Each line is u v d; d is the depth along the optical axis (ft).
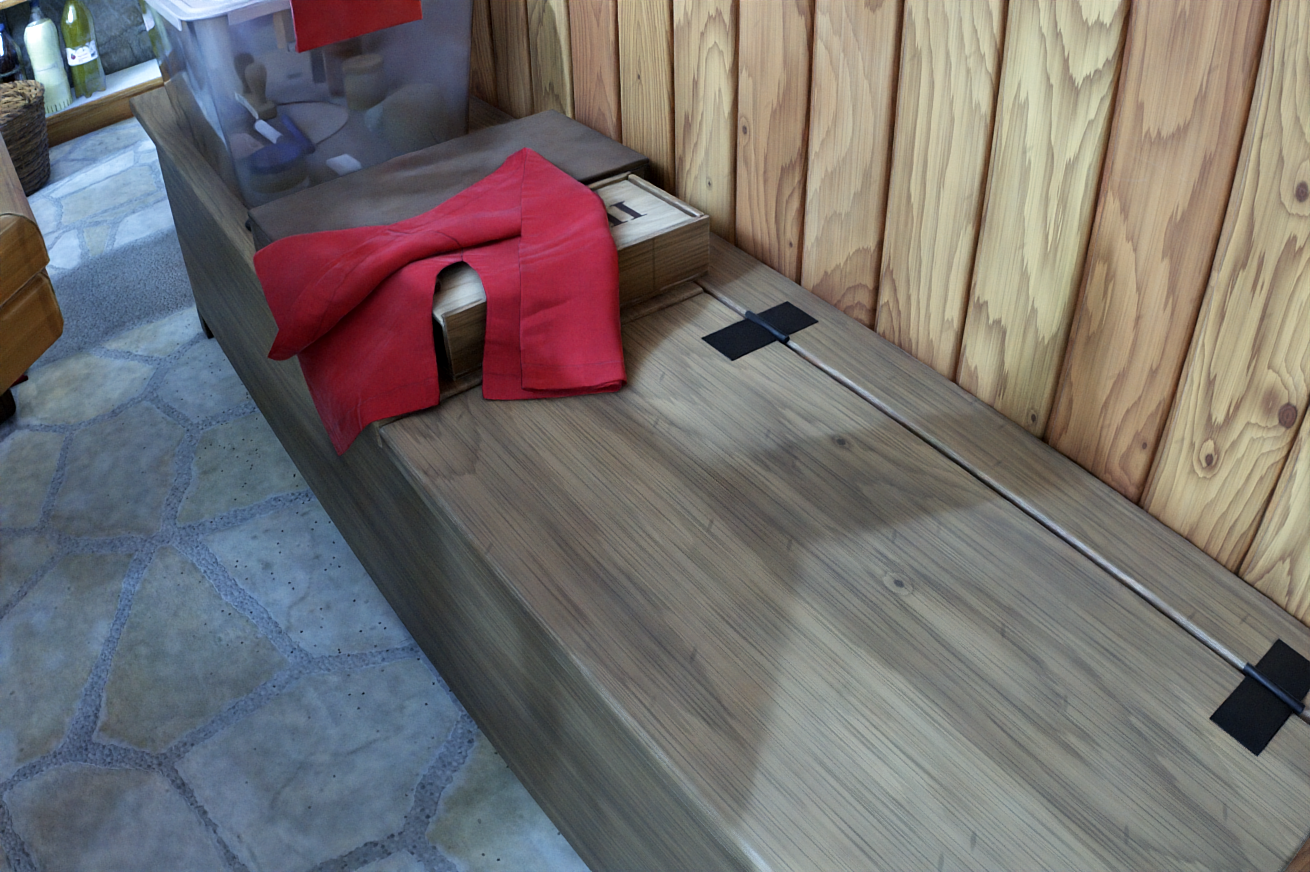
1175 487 2.254
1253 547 2.140
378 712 3.702
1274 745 1.790
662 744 1.881
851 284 2.942
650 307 3.015
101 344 5.656
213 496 4.616
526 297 2.720
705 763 1.847
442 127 3.880
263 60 5.007
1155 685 1.933
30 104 7.055
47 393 5.286
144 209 7.055
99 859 3.129
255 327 4.090
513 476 2.458
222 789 3.405
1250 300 1.908
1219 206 1.891
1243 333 1.952
